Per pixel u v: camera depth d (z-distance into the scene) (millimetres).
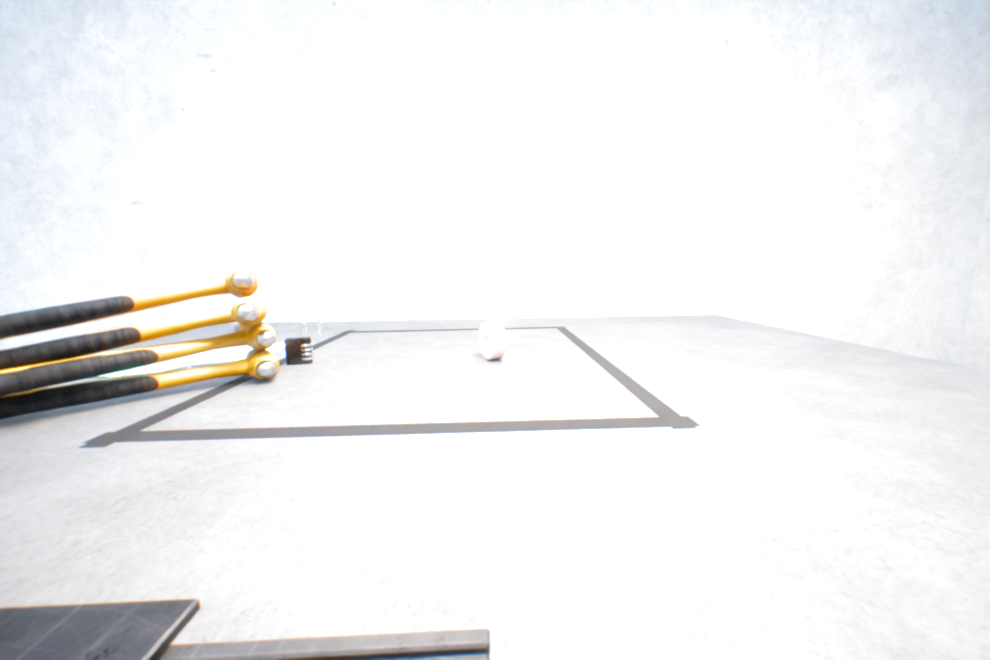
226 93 1204
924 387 493
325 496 271
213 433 378
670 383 522
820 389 490
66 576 203
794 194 1252
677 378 545
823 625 170
